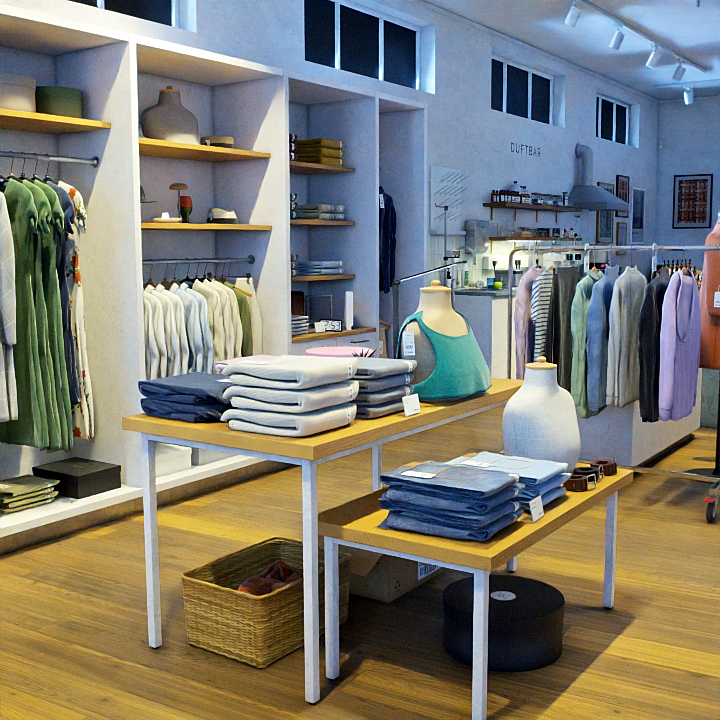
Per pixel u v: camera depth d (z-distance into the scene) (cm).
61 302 405.6
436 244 761.3
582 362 461.0
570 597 338.4
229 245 541.3
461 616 283.4
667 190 1223.5
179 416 279.2
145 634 307.5
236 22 552.1
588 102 1014.7
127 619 320.0
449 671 279.9
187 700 262.3
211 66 477.2
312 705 259.4
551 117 968.1
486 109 819.9
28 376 399.4
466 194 799.8
